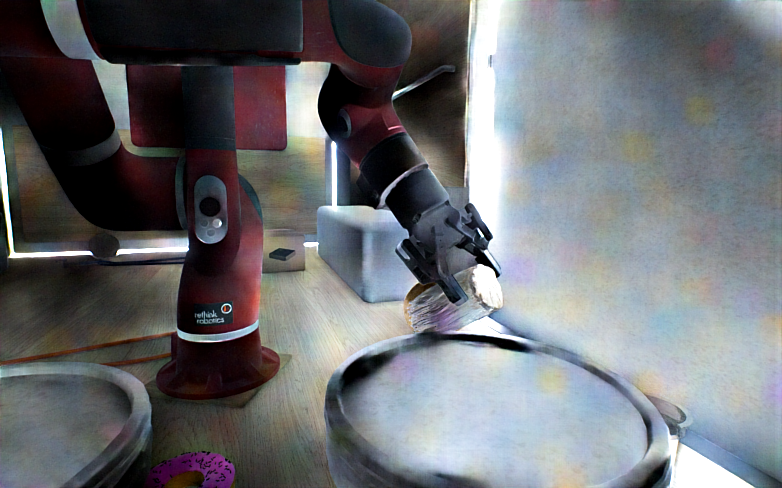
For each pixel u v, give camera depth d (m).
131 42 0.371
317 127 2.275
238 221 0.711
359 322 1.054
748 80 0.528
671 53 0.622
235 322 0.699
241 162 2.174
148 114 0.690
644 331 0.680
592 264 0.779
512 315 1.023
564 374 0.337
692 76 0.594
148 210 0.714
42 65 0.527
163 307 1.165
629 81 0.691
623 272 0.715
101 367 0.338
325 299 1.257
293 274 1.592
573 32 0.804
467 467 0.228
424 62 1.326
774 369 0.512
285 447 0.556
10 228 1.917
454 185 1.162
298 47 0.411
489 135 1.093
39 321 1.041
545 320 0.908
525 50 0.942
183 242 2.140
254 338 0.738
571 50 0.811
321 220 1.808
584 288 0.799
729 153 0.552
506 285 1.042
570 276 0.833
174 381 0.682
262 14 0.388
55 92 0.551
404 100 1.502
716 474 0.511
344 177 2.342
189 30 0.376
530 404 0.291
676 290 0.627
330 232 1.618
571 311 0.834
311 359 0.832
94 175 0.655
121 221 0.718
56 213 1.950
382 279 1.191
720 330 0.570
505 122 1.024
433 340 0.417
